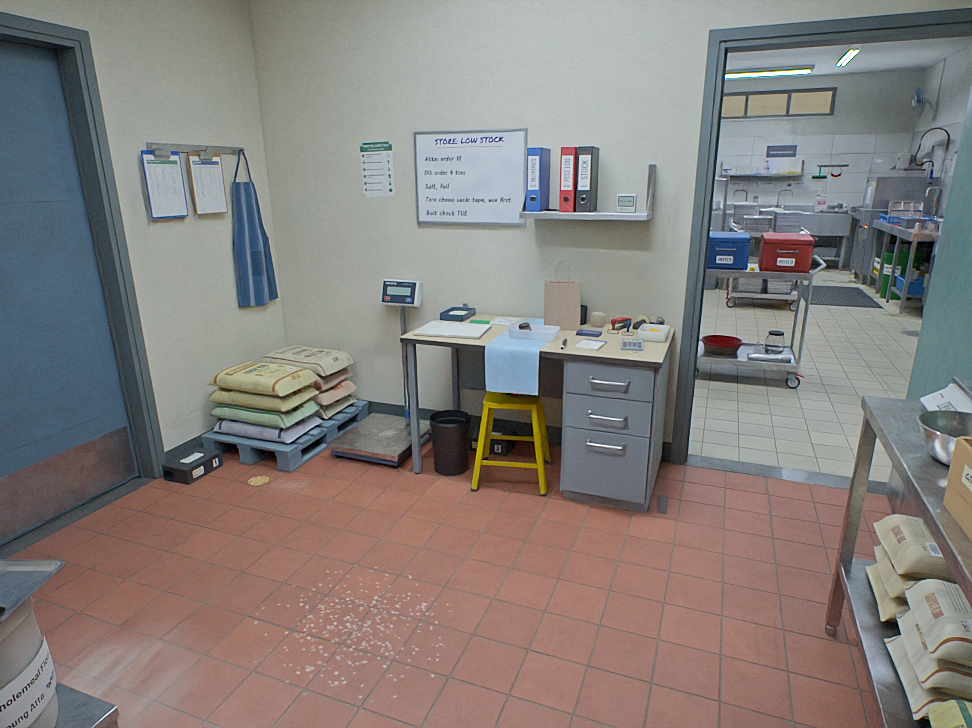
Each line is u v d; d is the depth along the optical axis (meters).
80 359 2.873
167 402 3.238
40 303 2.681
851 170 9.962
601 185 3.074
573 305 3.056
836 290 8.167
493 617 2.191
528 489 3.081
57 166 2.687
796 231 6.799
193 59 3.174
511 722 1.770
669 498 2.989
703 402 4.233
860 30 2.527
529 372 2.786
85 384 2.909
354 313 3.824
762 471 3.248
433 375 3.744
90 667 1.981
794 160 10.208
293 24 3.425
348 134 3.494
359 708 1.823
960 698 1.388
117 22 2.772
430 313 3.630
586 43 2.915
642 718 1.780
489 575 2.421
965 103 7.468
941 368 2.350
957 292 2.276
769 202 10.516
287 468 3.267
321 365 3.540
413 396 3.108
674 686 1.890
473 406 3.704
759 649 2.034
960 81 7.720
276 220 3.837
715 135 2.826
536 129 3.111
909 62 8.673
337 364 3.642
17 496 2.671
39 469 2.748
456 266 3.484
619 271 3.162
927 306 2.677
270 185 3.780
